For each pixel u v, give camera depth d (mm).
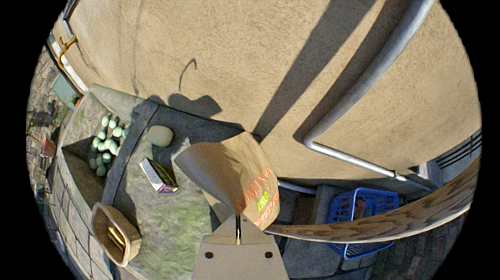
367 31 81
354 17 76
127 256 119
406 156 217
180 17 124
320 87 180
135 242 166
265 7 103
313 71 161
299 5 91
